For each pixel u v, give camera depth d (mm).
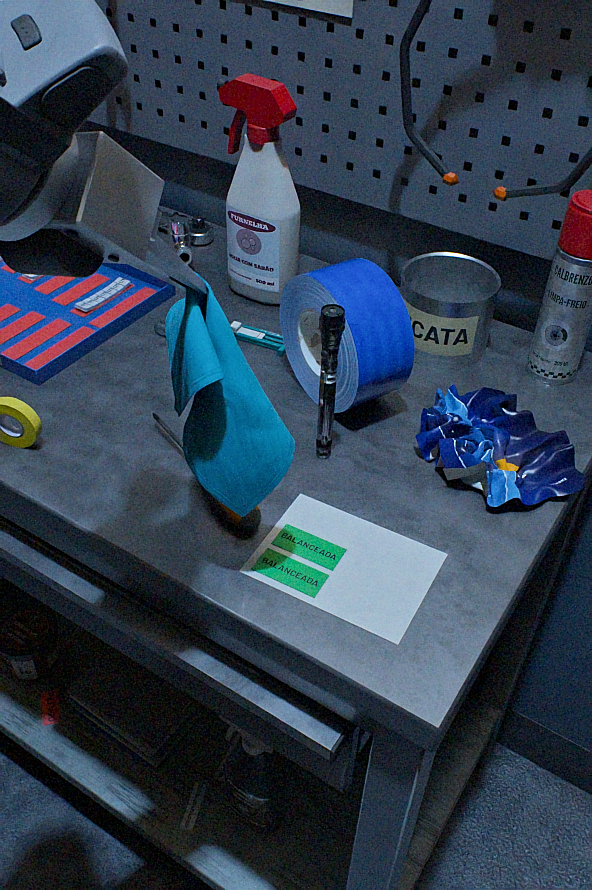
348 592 693
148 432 842
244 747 1092
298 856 1185
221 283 1068
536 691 1397
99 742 1307
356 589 696
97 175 408
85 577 819
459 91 885
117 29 1093
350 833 1211
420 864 1181
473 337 917
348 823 1222
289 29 955
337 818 1227
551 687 1370
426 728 606
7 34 365
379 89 935
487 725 1349
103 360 933
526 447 812
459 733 1337
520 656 1269
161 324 968
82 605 811
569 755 1442
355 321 778
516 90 852
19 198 380
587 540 1152
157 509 760
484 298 962
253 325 996
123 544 727
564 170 870
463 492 789
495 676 1331
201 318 557
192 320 554
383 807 737
